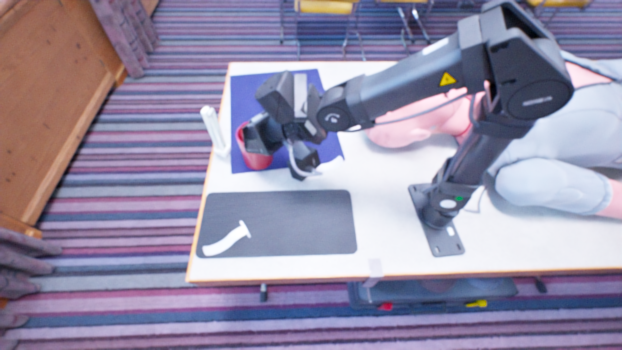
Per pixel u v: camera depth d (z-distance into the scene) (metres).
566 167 0.559
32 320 1.153
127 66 1.933
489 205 0.653
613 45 2.401
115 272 1.266
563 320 1.187
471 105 0.328
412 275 0.573
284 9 2.653
